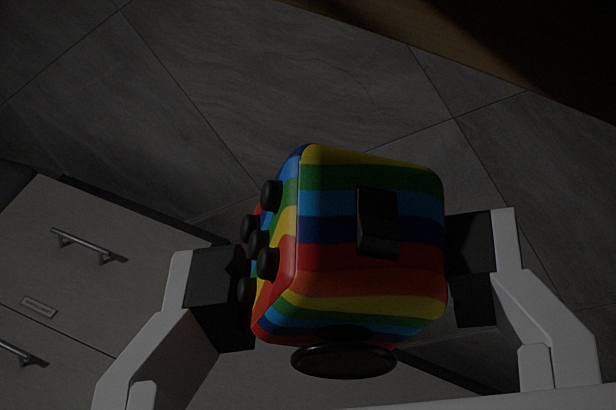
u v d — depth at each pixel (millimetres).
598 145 1232
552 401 122
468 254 153
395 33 408
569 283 1459
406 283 148
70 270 1558
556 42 374
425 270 150
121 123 1629
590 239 1369
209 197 1684
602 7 351
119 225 1646
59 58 1562
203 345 171
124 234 1633
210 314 166
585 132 1226
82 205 1668
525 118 1256
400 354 1776
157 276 1577
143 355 158
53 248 1586
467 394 1647
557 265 1441
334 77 1349
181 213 1755
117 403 153
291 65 1366
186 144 1600
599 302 1460
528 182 1341
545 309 140
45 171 1840
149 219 1667
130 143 1661
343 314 148
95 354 1447
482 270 150
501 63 396
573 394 122
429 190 156
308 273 142
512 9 372
